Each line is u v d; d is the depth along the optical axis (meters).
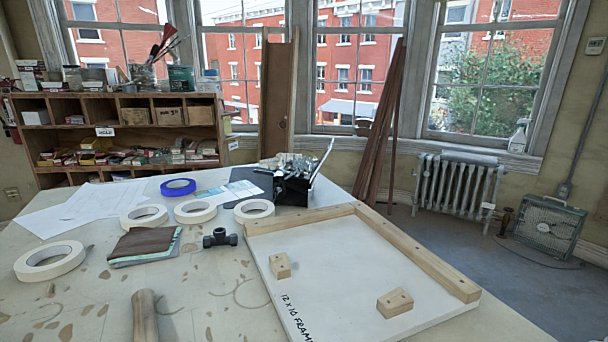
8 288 0.598
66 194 1.024
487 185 2.268
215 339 0.492
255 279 0.630
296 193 0.927
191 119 1.902
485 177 2.482
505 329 0.516
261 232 0.760
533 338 0.500
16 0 2.134
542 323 1.583
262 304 0.564
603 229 2.007
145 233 0.770
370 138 2.672
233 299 0.576
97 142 2.022
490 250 2.206
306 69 2.634
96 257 0.695
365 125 2.720
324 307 0.536
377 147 2.797
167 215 0.876
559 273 1.968
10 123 2.046
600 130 1.932
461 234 2.411
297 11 2.479
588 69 1.929
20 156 2.206
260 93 2.580
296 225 0.797
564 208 2.035
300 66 2.632
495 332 0.510
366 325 0.500
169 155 1.993
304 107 2.754
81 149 2.167
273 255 0.644
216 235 0.714
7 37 2.084
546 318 1.615
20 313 0.539
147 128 2.208
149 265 0.670
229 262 0.683
